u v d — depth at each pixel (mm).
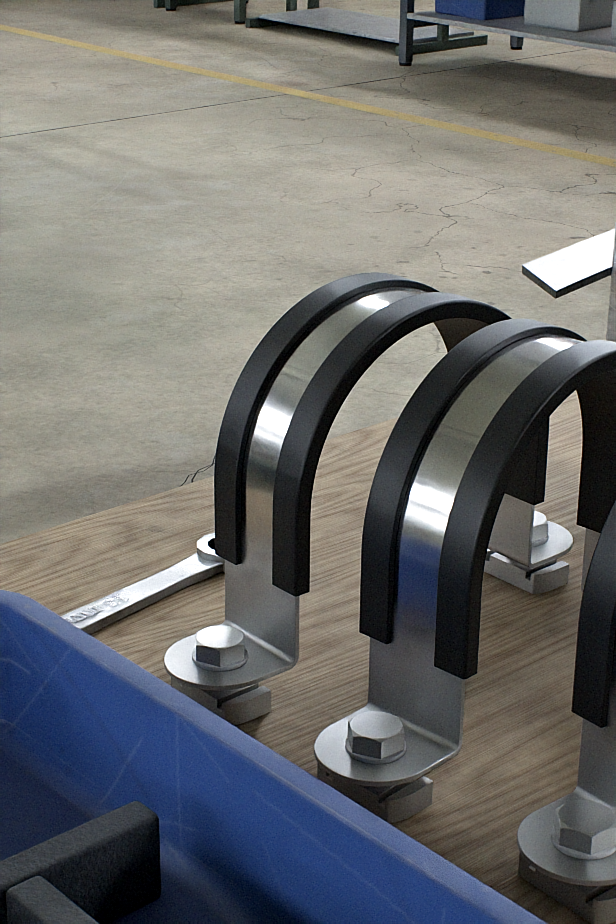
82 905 491
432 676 562
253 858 503
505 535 695
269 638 623
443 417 555
